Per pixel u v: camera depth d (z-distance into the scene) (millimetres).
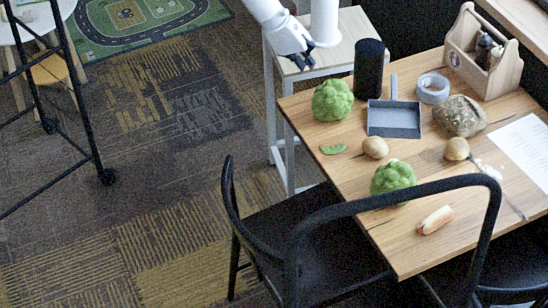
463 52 2501
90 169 3341
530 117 2415
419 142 2353
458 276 2322
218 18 4096
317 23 2604
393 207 2173
